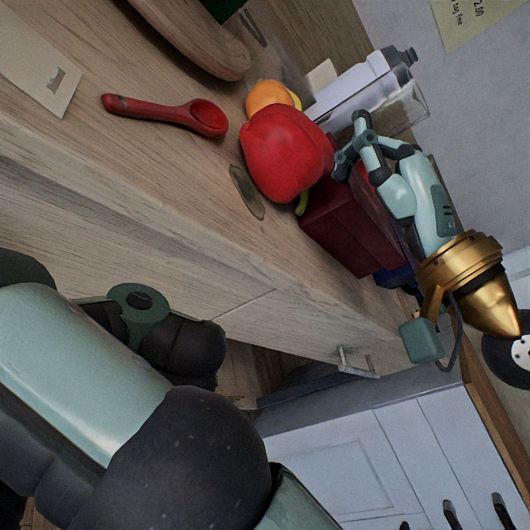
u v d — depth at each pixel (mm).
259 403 1140
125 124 224
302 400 1378
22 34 182
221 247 273
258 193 355
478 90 980
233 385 1032
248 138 327
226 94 400
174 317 71
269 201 370
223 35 387
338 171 318
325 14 740
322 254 439
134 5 269
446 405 971
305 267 374
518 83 984
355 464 1105
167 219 234
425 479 1030
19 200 213
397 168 283
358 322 487
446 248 266
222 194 292
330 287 412
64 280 294
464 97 992
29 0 199
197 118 299
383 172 276
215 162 306
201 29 334
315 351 618
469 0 766
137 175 213
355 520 1144
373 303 541
